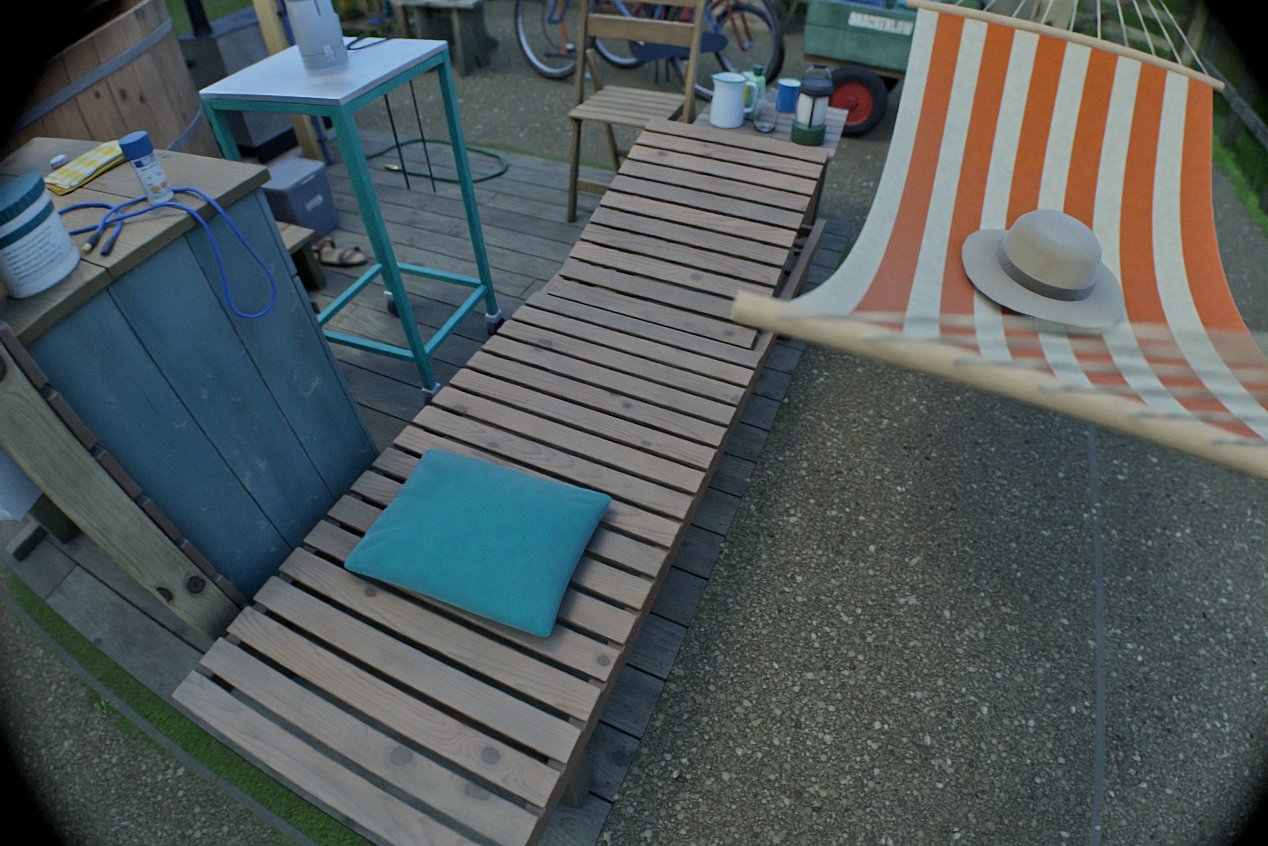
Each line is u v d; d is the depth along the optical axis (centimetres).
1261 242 262.5
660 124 183.4
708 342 147.6
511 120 319.6
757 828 107.8
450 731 88.3
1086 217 121.3
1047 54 132.5
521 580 96.7
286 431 109.9
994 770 113.5
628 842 106.2
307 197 225.1
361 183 123.3
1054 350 95.4
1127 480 161.9
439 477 108.0
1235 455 42.9
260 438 104.7
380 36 443.6
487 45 376.3
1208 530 150.4
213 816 105.3
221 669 92.9
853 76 285.8
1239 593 137.5
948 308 98.4
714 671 127.6
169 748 112.9
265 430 105.2
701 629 133.7
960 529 151.3
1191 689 122.1
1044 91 132.0
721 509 154.2
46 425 66.0
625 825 108.1
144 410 82.7
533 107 332.2
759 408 178.0
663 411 132.1
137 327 78.0
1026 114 132.0
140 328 78.5
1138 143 123.8
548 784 83.9
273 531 113.8
